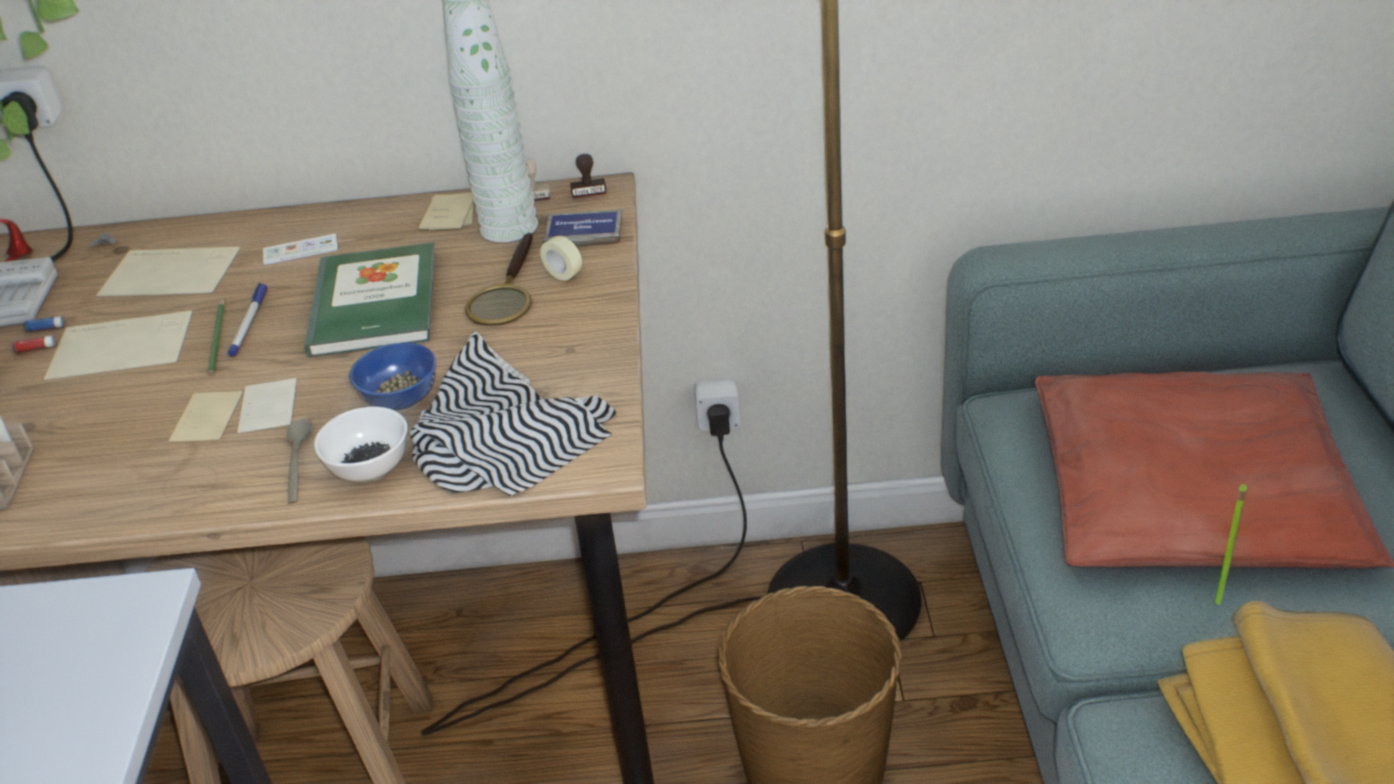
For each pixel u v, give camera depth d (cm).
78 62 185.3
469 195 196.4
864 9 186.6
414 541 239.8
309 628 173.4
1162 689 154.9
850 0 185.7
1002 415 198.8
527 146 196.4
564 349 165.2
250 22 183.2
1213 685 148.0
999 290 198.4
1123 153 202.1
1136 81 195.2
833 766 184.5
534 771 208.3
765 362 221.9
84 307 181.8
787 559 239.8
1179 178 205.2
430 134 194.4
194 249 191.4
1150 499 170.3
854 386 225.9
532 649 227.9
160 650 128.5
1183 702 152.9
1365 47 193.9
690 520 240.2
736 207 204.2
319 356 168.2
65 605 134.3
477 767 209.8
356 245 188.9
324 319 171.3
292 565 182.9
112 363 170.5
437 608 237.2
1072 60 192.7
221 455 154.3
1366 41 193.3
